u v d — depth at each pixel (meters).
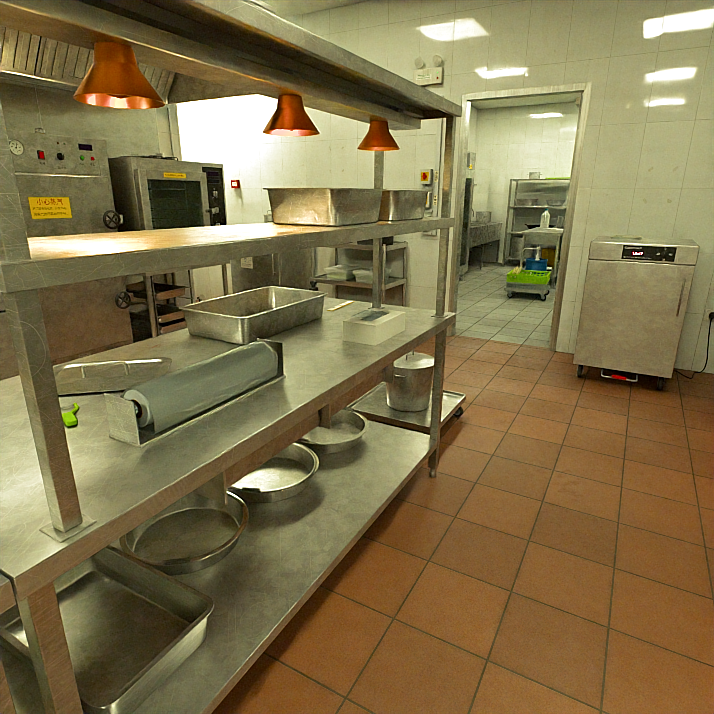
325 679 1.372
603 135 3.724
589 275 3.384
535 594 1.670
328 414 1.473
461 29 4.004
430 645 1.478
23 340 0.637
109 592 1.405
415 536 1.951
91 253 0.696
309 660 1.427
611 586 1.707
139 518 0.812
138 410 1.004
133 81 0.827
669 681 1.373
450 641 1.491
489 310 5.847
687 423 2.947
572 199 3.939
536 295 6.760
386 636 1.507
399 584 1.709
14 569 0.662
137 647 1.235
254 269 4.850
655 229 3.721
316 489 1.906
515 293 6.890
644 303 3.267
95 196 3.210
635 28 3.464
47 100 3.471
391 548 1.884
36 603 0.712
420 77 4.215
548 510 2.119
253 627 1.295
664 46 3.414
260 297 2.114
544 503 2.167
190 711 1.083
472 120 9.403
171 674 1.167
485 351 4.294
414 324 1.943
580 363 3.566
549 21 3.699
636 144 3.639
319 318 2.027
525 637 1.507
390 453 2.176
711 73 3.332
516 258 9.482
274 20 0.919
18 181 2.806
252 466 1.236
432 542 1.918
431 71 4.159
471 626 1.544
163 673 1.135
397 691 1.340
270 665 1.411
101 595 1.394
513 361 4.038
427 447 2.231
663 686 1.358
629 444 2.691
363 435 2.338
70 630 1.281
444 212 1.936
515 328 5.053
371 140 1.645
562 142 9.009
